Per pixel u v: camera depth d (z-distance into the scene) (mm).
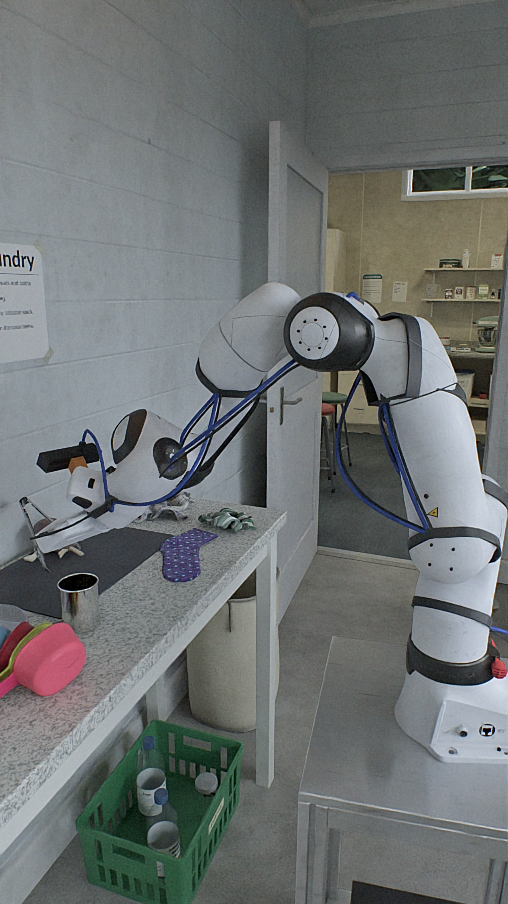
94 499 966
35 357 1293
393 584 3001
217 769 1714
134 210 1591
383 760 836
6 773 698
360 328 755
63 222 1337
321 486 4527
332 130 2789
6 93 1145
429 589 851
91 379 1493
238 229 2233
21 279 1231
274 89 2428
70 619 984
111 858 1394
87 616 988
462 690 838
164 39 1637
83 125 1365
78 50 1322
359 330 754
